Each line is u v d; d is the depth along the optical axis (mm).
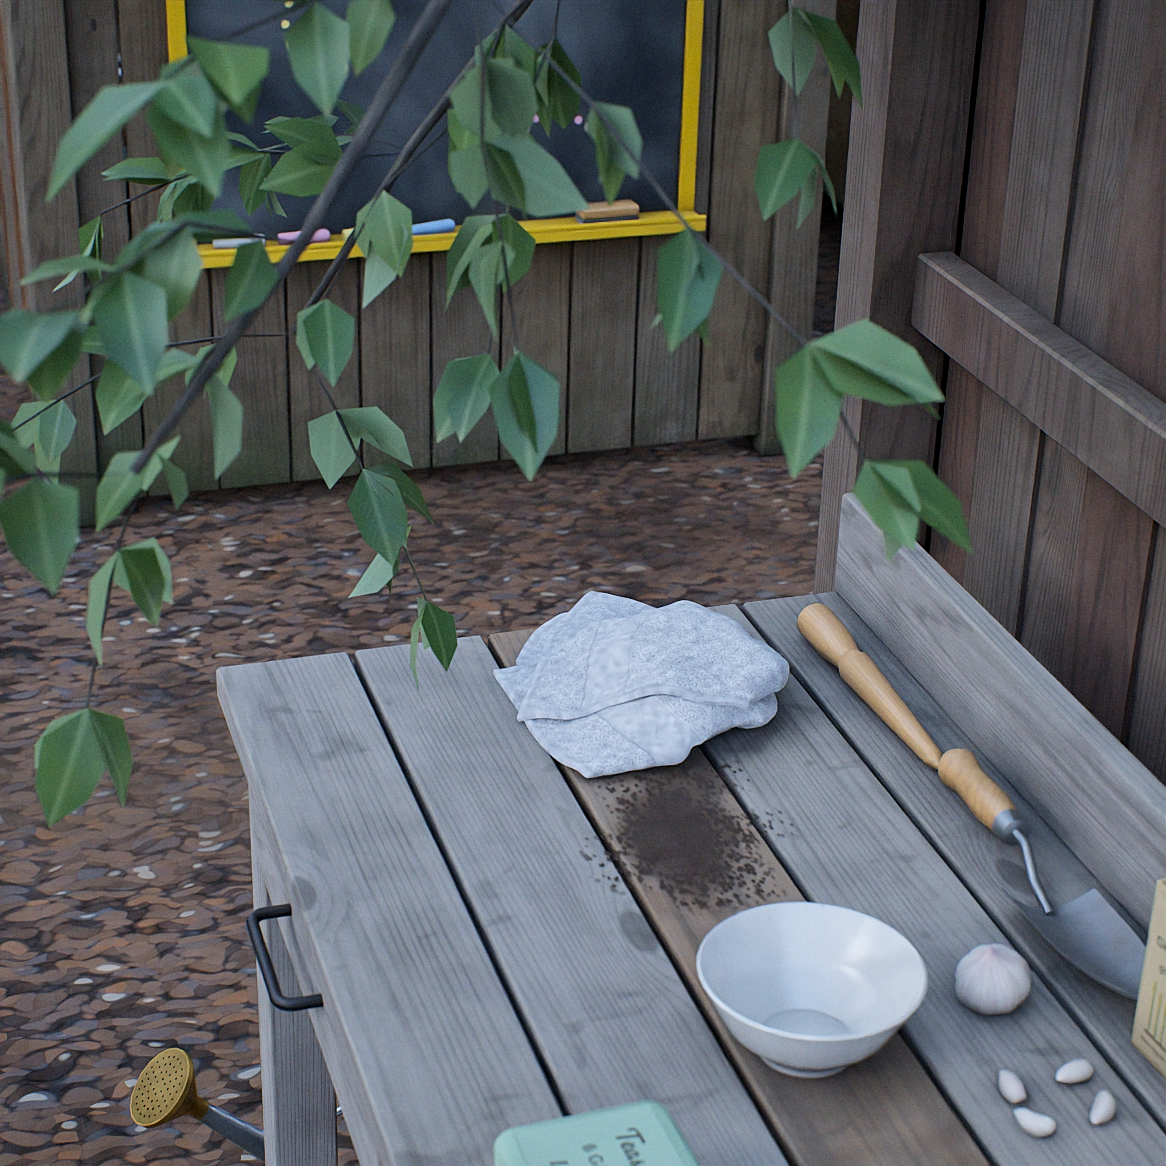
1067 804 1741
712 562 4148
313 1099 2109
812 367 1217
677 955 1618
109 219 3996
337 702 1924
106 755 1463
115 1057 2851
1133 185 1890
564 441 4454
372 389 4285
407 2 3975
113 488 1322
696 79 4189
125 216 4002
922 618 1953
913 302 2224
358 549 4161
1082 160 1976
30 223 3937
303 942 1747
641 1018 1550
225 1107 2771
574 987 1579
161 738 3546
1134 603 1964
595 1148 1326
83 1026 2904
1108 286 1958
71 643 3815
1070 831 1741
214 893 3174
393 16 1200
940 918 1664
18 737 3538
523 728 1893
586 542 4210
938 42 2113
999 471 2176
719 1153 1430
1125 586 1975
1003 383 2064
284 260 1200
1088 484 2017
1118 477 1889
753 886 1695
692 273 1221
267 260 1166
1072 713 1735
